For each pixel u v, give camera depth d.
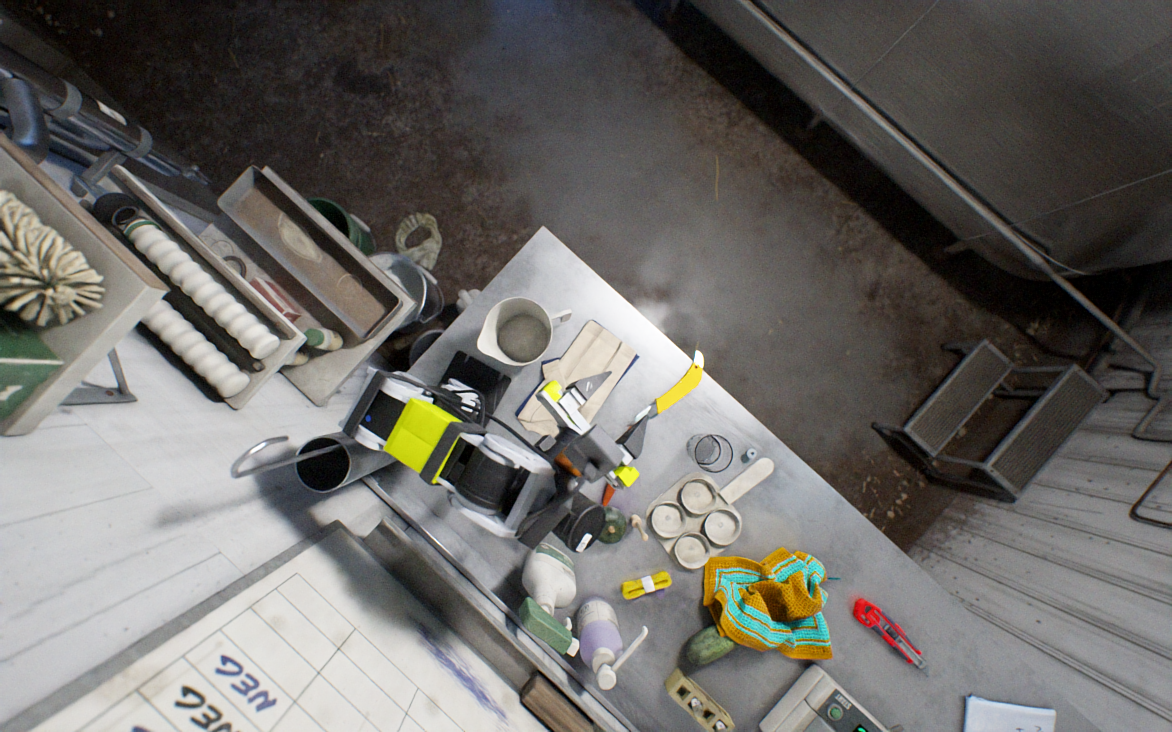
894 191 1.875
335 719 0.416
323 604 0.515
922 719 0.913
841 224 1.868
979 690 0.916
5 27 1.658
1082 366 1.664
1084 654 1.092
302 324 0.961
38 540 0.369
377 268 0.967
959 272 1.862
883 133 1.389
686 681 0.882
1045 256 1.342
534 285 0.946
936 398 1.654
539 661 0.657
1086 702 1.031
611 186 1.871
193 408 0.653
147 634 0.373
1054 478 1.451
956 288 1.859
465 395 0.747
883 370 1.844
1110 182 1.078
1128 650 1.038
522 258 0.948
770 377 1.841
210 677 0.367
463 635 0.660
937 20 1.071
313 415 0.914
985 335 1.852
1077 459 1.436
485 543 0.924
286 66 1.886
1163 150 0.967
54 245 0.388
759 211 1.869
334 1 1.899
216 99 1.879
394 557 0.665
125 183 0.723
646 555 0.924
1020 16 0.962
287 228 0.966
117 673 0.324
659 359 0.941
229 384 0.679
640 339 0.942
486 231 1.861
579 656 0.885
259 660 0.408
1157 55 0.867
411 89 1.884
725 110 1.886
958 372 1.658
